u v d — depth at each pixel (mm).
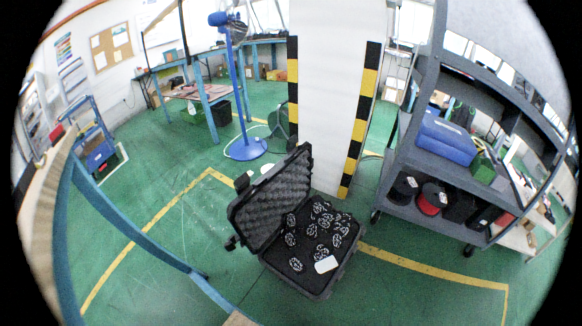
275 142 1430
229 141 1464
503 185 357
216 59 3631
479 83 440
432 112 1873
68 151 87
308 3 423
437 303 452
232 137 1512
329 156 822
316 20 458
